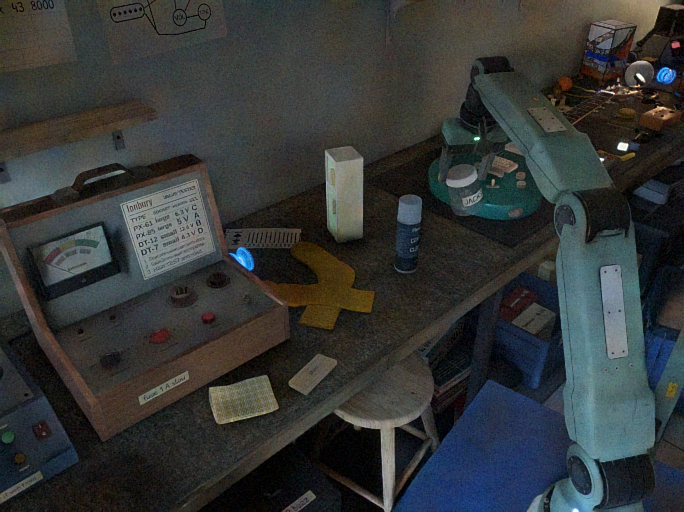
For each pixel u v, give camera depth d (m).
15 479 0.809
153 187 1.042
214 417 0.945
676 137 1.901
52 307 0.980
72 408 0.965
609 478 0.742
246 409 0.951
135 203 1.027
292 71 1.413
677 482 1.023
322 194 1.588
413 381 1.481
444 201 1.533
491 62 0.943
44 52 1.021
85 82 1.089
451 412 1.971
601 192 0.730
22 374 0.903
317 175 1.622
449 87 1.884
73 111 1.095
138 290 1.071
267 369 1.036
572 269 0.737
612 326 0.734
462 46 1.843
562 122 0.822
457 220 1.462
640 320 0.743
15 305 1.171
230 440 0.909
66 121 1.061
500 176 1.533
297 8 1.350
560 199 0.756
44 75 1.036
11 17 0.967
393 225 1.450
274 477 1.352
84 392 0.867
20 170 1.073
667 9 2.572
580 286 0.727
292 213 1.502
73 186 0.980
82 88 1.090
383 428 1.384
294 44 1.385
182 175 1.072
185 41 1.191
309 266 1.288
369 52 1.568
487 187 1.500
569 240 0.735
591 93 2.270
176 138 1.267
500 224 1.445
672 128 1.965
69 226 0.966
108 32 1.080
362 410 1.402
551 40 2.211
